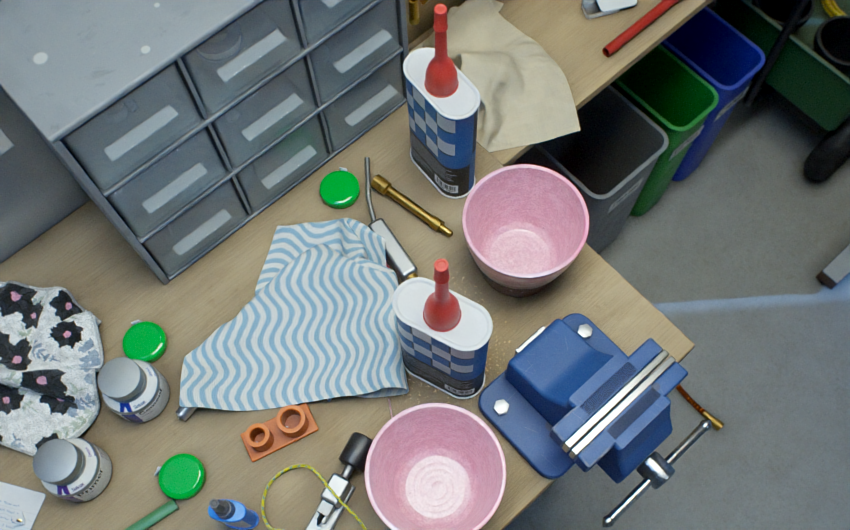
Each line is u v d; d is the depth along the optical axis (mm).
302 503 876
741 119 2115
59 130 686
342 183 996
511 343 938
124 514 873
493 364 929
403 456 867
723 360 1890
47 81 703
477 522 790
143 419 895
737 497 1781
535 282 873
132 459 893
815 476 1796
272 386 920
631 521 1765
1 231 943
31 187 927
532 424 890
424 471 878
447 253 977
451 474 876
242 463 891
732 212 2022
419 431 848
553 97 1170
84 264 975
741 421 1840
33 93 698
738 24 1808
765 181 2052
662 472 824
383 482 830
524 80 1173
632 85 1851
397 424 812
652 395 785
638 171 1603
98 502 878
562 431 774
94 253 980
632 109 1655
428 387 920
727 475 1798
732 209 2025
